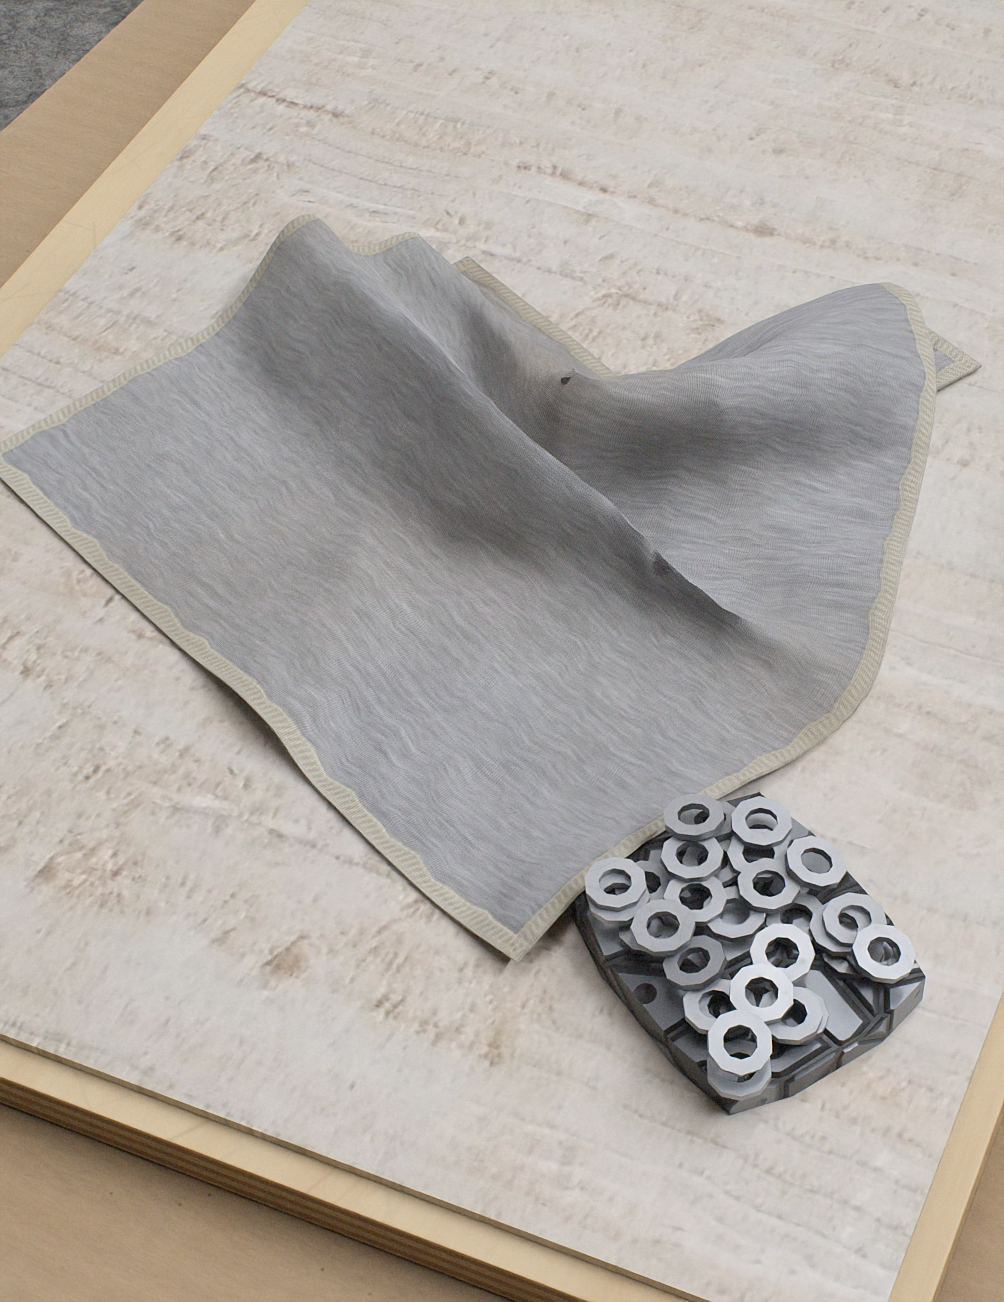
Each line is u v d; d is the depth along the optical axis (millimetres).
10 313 581
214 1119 434
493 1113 431
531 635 504
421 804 475
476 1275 420
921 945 452
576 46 643
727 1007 432
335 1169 427
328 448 538
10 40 684
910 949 432
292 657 493
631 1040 440
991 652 499
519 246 589
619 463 513
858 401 525
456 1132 428
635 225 593
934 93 625
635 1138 427
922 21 647
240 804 478
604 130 618
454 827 471
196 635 505
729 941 438
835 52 638
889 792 476
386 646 498
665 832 460
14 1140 447
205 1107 433
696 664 496
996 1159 439
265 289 562
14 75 673
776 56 638
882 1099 431
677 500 522
